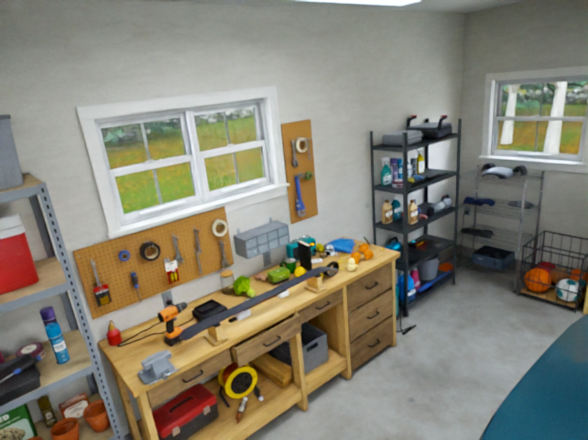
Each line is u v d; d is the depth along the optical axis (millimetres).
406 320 4019
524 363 3300
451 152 4750
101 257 2440
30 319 2282
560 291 3929
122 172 2498
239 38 2756
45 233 2240
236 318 2499
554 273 4087
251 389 2929
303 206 3341
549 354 2138
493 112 4475
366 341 3359
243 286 2892
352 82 3511
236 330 2514
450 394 3063
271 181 3218
